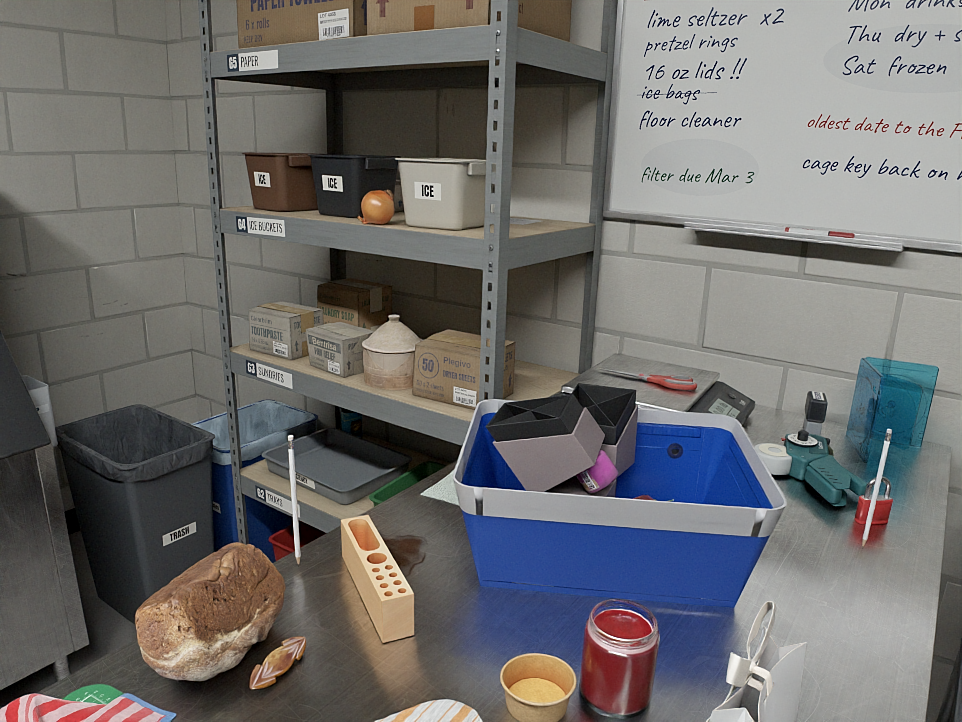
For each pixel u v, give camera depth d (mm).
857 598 889
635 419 1045
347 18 1541
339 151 2147
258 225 1746
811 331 1503
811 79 1378
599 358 1818
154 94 2549
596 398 1076
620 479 1110
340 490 1864
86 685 703
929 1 1232
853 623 839
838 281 1451
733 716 550
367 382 1697
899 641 807
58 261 2385
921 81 1270
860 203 1379
